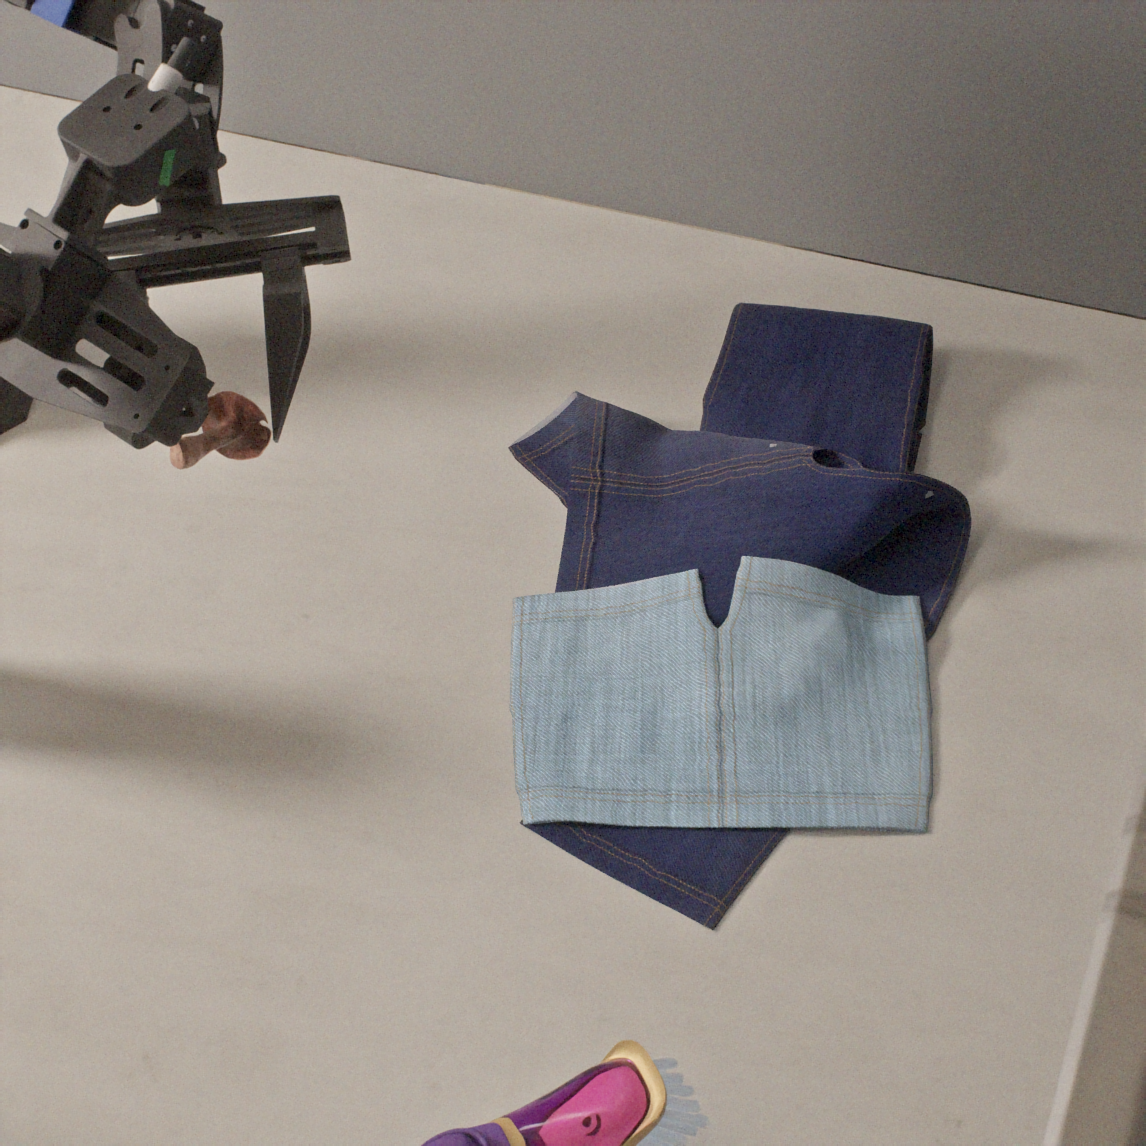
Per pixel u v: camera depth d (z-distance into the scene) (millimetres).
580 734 1273
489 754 1270
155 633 1346
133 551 1398
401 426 1478
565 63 1568
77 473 1452
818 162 1547
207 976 1165
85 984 1164
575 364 1519
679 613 1319
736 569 1336
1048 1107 1096
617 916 1186
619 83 1563
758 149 1558
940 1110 1097
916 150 1510
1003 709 1284
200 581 1377
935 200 1533
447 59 1605
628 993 1151
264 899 1200
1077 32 1402
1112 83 1418
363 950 1175
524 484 1433
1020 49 1426
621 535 1388
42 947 1182
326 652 1331
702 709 1274
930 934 1172
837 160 1540
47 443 1475
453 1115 1102
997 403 1478
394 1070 1121
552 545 1392
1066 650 1316
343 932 1183
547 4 1538
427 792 1251
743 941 1172
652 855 1211
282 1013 1148
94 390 941
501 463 1448
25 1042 1139
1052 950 1163
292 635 1342
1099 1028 183
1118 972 187
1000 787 1243
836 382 1458
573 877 1206
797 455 1381
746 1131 1091
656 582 1345
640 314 1557
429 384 1508
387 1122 1100
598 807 1232
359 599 1362
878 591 1351
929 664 1311
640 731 1272
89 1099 1114
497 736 1280
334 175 1689
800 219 1588
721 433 1427
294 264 1058
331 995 1155
